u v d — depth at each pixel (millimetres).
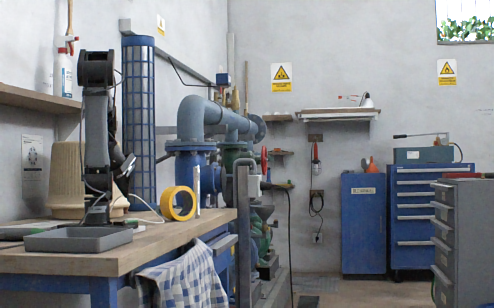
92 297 1127
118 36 2873
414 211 4878
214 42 5119
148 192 2278
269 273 4456
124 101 2293
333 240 5571
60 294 2208
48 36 2161
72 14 2364
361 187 5104
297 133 5636
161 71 3573
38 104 1871
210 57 4948
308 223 5609
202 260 1485
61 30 2267
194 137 2590
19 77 1955
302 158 5626
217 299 1587
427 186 4865
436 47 5446
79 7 2430
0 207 1824
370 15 5544
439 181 3726
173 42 3843
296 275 5464
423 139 5455
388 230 5207
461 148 5400
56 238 1146
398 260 4893
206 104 2716
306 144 5618
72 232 1349
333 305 4237
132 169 1770
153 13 3430
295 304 4305
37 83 2078
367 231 5091
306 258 5607
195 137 2591
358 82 5555
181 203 2585
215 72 5137
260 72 5698
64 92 2050
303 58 5637
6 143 1869
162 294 1206
